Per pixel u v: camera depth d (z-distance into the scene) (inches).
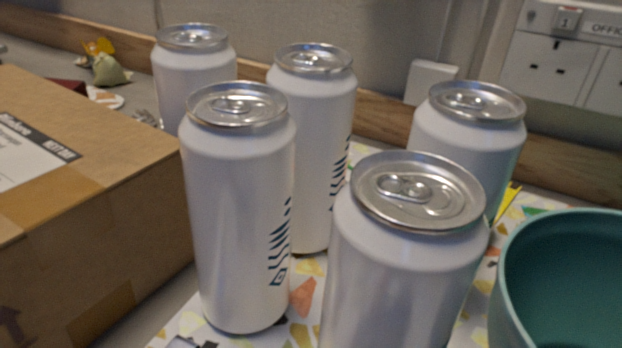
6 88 14.24
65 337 10.69
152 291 12.93
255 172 8.72
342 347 7.93
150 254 12.24
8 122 12.34
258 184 8.92
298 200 12.97
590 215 10.43
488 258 14.87
